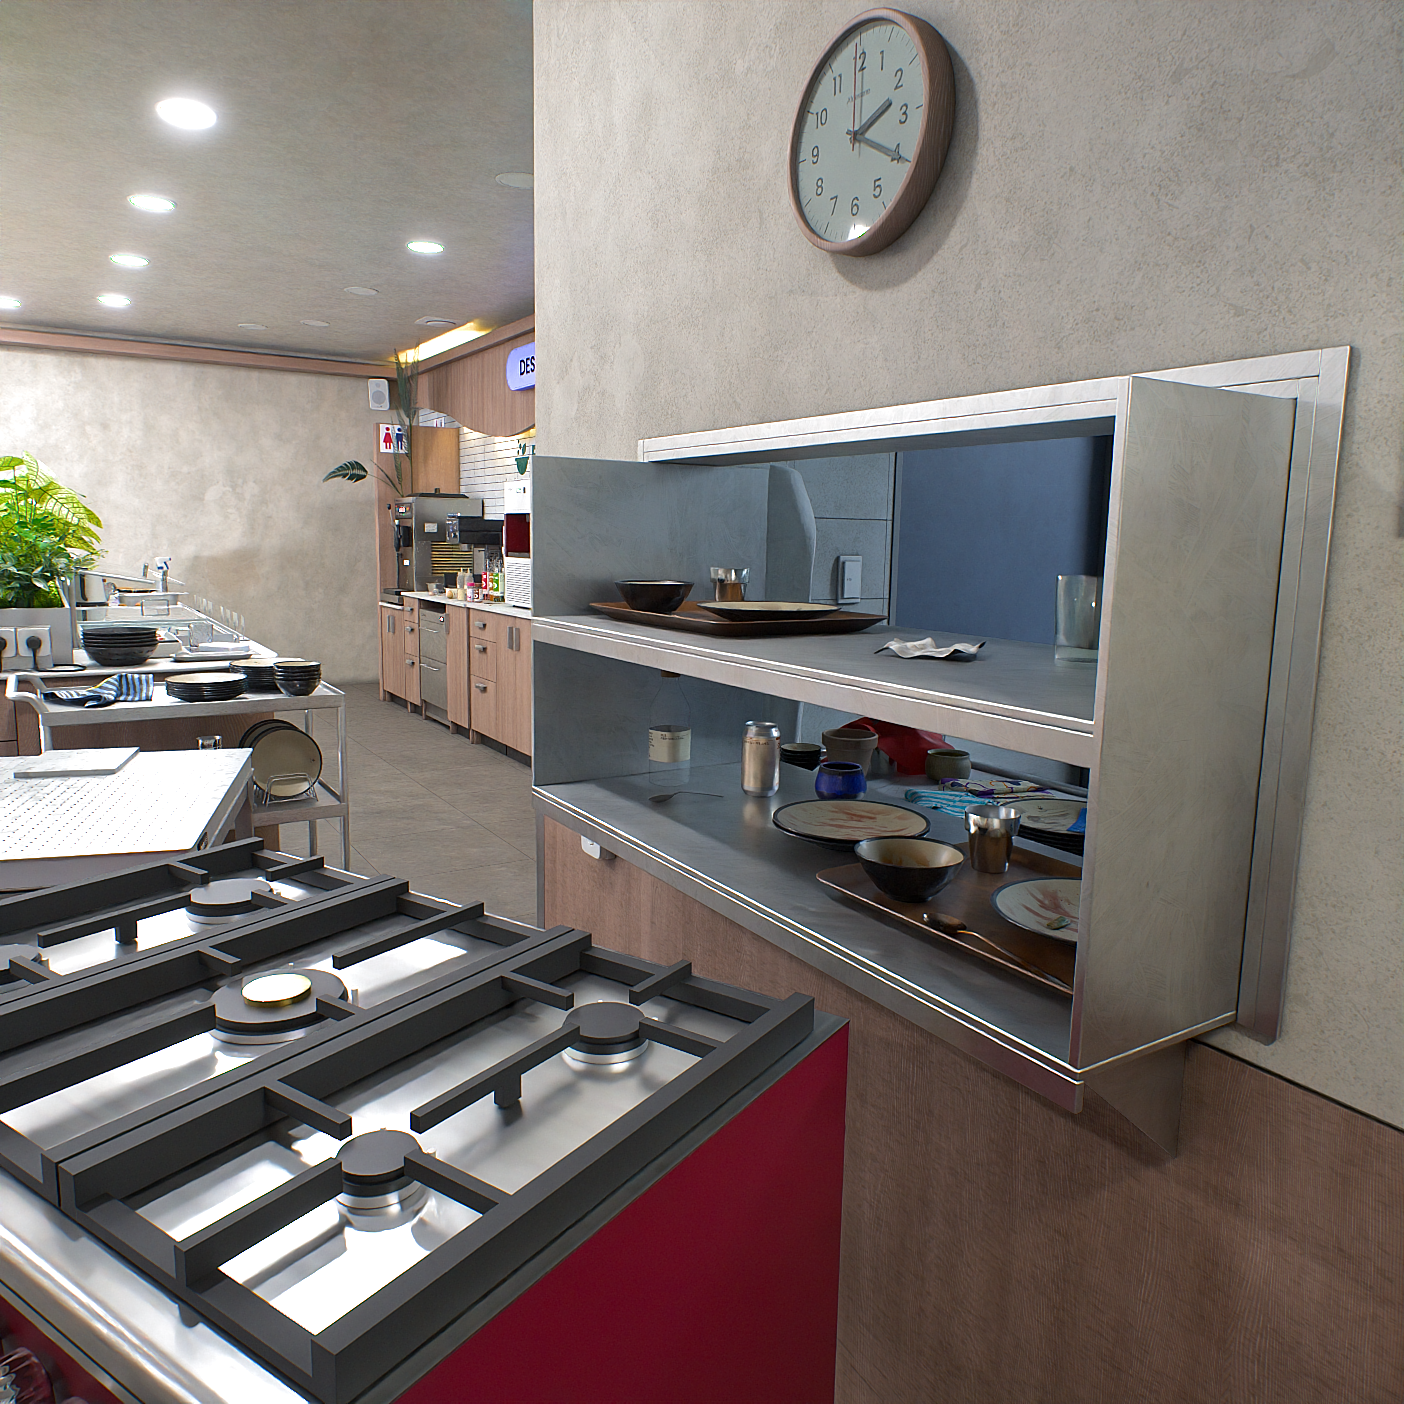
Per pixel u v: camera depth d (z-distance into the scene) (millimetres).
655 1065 922
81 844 1877
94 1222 685
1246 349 971
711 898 1375
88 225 5117
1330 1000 943
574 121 2076
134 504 8216
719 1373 865
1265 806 976
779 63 1522
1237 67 961
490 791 5558
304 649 9035
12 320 7562
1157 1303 1115
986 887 1337
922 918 1224
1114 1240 1156
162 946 1073
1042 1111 1231
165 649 3640
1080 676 1142
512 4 2895
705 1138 812
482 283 6166
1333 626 921
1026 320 1179
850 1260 1556
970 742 3117
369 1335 566
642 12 1833
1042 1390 1258
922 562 2921
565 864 2334
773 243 1560
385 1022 917
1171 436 846
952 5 1242
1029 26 1151
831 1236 1030
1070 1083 900
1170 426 843
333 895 1232
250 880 1315
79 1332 625
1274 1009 981
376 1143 757
